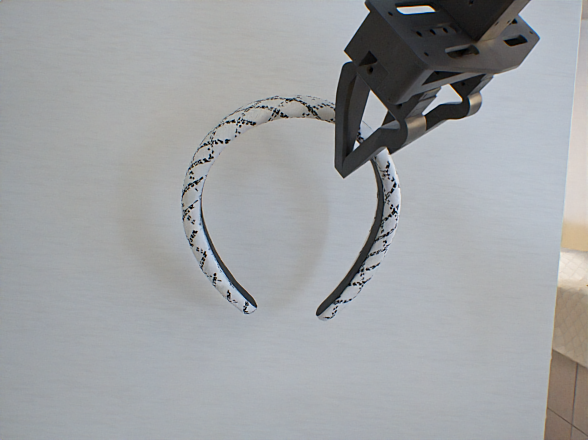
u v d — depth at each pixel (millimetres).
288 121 405
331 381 412
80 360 401
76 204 398
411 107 248
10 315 398
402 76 216
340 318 411
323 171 408
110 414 403
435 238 414
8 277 397
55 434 401
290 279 408
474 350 417
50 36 394
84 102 397
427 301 414
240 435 409
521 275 418
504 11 238
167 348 404
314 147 407
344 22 406
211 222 404
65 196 398
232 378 408
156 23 398
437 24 239
